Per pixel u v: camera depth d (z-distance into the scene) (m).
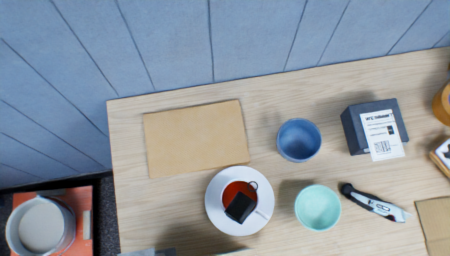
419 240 0.935
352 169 0.980
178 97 1.027
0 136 1.148
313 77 1.046
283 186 0.967
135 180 0.967
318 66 1.064
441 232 0.933
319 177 0.973
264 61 0.974
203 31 0.790
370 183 0.971
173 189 0.962
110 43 0.772
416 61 1.061
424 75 1.050
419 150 0.994
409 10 0.856
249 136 1.000
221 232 0.936
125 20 0.713
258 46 0.893
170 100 1.025
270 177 0.972
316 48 0.955
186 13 0.720
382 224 0.944
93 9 0.662
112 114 1.013
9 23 0.659
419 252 0.927
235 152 0.976
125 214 0.945
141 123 1.007
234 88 1.035
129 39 0.771
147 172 0.973
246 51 0.906
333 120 1.014
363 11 0.825
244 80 1.042
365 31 0.915
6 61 0.769
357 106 0.945
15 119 1.048
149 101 1.023
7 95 0.907
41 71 0.830
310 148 0.972
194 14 0.728
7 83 0.853
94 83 0.926
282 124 0.938
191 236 0.933
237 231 0.922
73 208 1.727
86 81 0.910
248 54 0.922
